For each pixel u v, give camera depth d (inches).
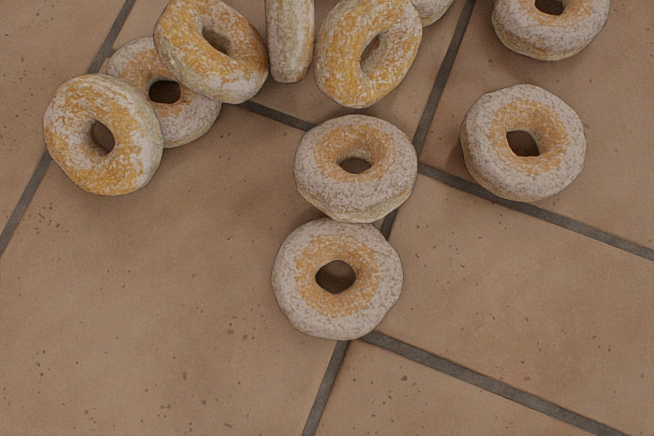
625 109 18.66
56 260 17.69
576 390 16.66
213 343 17.07
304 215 17.94
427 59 19.12
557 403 16.61
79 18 19.60
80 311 17.32
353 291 16.17
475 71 19.01
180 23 16.25
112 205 18.07
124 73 17.60
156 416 16.61
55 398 16.74
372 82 17.46
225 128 18.63
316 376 16.83
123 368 16.92
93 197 18.14
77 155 16.90
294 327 16.25
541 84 18.89
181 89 17.83
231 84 16.55
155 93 18.94
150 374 16.88
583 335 17.02
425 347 16.98
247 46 17.62
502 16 18.12
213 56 16.25
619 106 18.69
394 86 18.05
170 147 17.94
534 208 18.00
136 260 17.66
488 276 17.44
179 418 16.59
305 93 18.87
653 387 16.66
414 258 17.59
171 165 18.36
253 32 18.02
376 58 17.59
